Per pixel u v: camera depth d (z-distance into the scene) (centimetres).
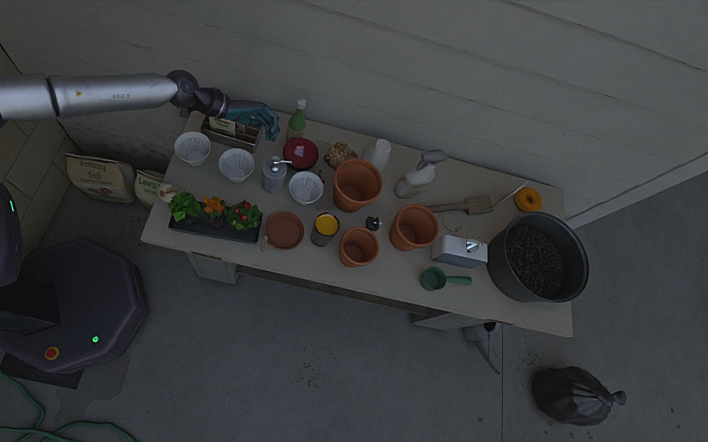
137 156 185.2
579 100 104.0
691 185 268.1
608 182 135.1
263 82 121.3
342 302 191.2
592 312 215.4
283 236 112.7
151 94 72.4
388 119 126.6
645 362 210.1
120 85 68.9
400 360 186.1
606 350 208.3
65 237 178.1
